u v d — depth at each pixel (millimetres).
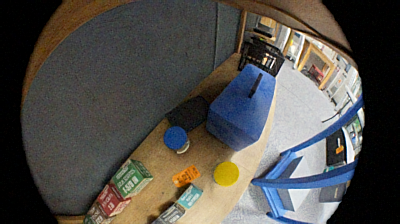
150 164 407
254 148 416
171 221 228
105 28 117
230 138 364
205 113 524
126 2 88
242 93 356
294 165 304
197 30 385
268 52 465
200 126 501
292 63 1429
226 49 789
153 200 312
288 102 790
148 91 383
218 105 331
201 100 572
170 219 233
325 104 724
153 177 369
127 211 259
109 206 198
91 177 244
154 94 421
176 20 268
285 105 771
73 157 155
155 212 278
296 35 832
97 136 250
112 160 355
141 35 218
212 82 671
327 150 344
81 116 173
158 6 178
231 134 338
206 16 354
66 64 75
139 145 458
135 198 309
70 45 60
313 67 902
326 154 335
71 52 73
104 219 143
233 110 317
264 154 561
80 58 106
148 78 347
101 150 282
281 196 261
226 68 766
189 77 577
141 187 318
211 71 785
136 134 442
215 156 417
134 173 301
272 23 1100
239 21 662
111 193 239
